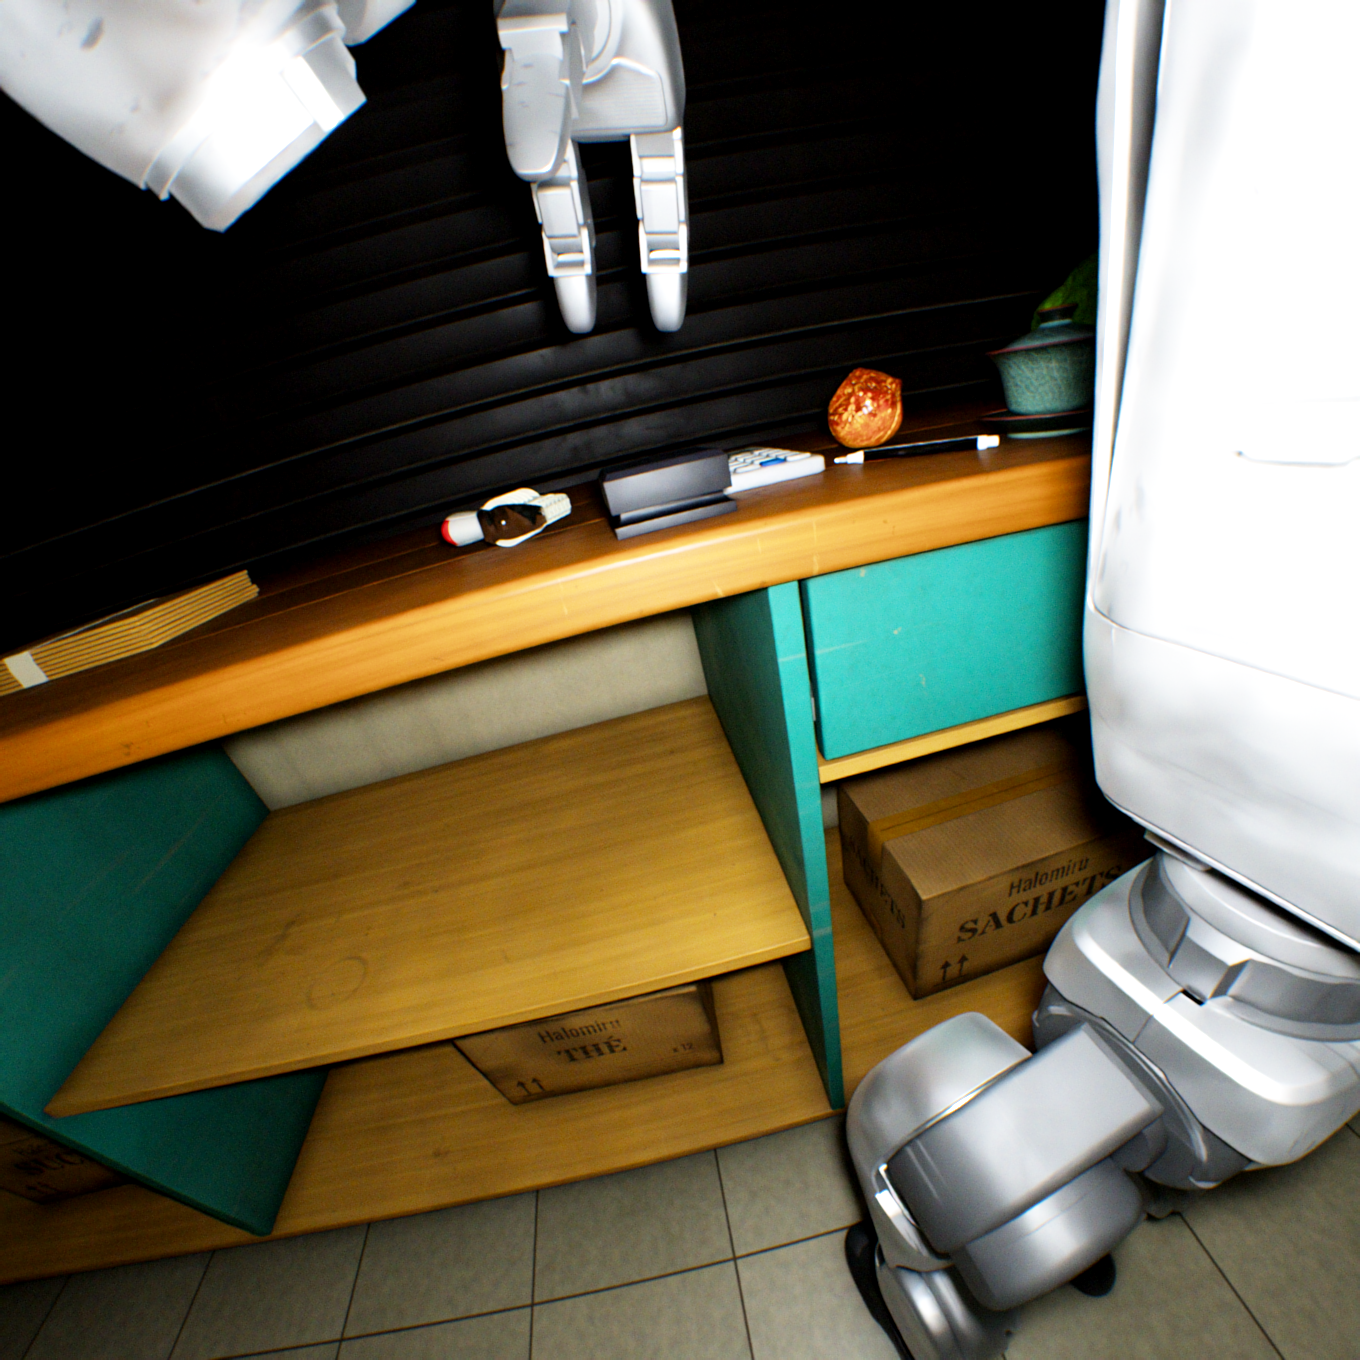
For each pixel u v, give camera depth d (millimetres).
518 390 828
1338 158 67
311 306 722
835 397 471
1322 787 99
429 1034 525
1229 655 101
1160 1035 185
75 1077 539
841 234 779
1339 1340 496
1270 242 74
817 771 414
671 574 300
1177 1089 183
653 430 900
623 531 321
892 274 820
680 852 674
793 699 377
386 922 668
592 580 295
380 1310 707
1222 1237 595
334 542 900
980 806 836
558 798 826
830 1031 621
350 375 781
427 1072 914
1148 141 108
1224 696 107
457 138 648
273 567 904
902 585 344
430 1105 861
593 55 202
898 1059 254
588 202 278
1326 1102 152
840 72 671
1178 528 102
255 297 707
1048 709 420
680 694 1005
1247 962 167
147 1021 593
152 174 104
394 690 910
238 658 298
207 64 84
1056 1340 560
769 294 812
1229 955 170
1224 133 71
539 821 787
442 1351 658
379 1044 523
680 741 893
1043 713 421
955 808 845
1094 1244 180
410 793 932
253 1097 771
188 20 75
